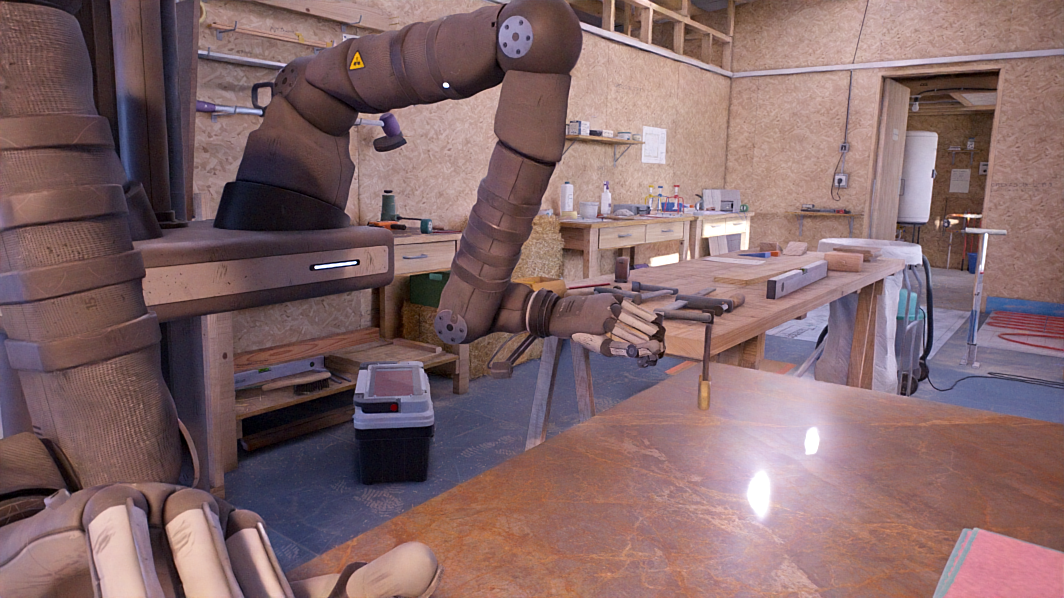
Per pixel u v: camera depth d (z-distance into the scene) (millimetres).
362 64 858
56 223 331
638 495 657
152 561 193
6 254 337
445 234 3262
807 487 682
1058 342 4832
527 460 732
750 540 579
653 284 2029
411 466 2470
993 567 538
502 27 749
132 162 846
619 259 2043
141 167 849
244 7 3030
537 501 640
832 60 6570
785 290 1887
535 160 790
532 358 4169
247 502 2307
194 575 196
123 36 824
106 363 345
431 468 2606
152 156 853
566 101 786
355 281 899
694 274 2259
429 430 2455
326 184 908
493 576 519
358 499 2346
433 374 3828
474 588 503
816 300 1899
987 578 522
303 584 228
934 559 556
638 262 6060
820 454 766
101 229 348
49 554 206
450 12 3989
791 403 940
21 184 323
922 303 6483
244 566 218
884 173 6650
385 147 3513
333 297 3570
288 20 3201
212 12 2924
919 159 8844
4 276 341
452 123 4100
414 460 2467
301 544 2055
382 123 3510
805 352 4512
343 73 876
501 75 818
